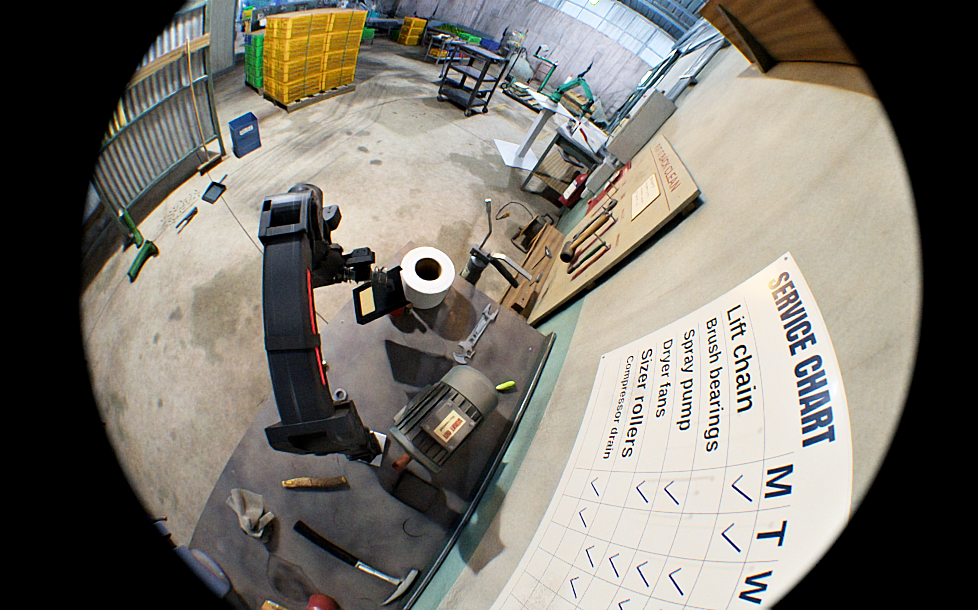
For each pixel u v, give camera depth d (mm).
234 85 1750
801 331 136
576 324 770
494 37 5817
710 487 139
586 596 123
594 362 545
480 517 431
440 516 461
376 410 550
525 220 2610
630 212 800
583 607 109
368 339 632
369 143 2262
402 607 226
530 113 4654
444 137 2836
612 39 4793
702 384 245
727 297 281
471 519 448
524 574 210
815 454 56
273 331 167
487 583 233
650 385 336
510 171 2995
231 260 1138
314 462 404
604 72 5713
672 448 222
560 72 6294
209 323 893
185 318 777
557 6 4586
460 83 3463
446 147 2734
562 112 2560
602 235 945
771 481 83
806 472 54
